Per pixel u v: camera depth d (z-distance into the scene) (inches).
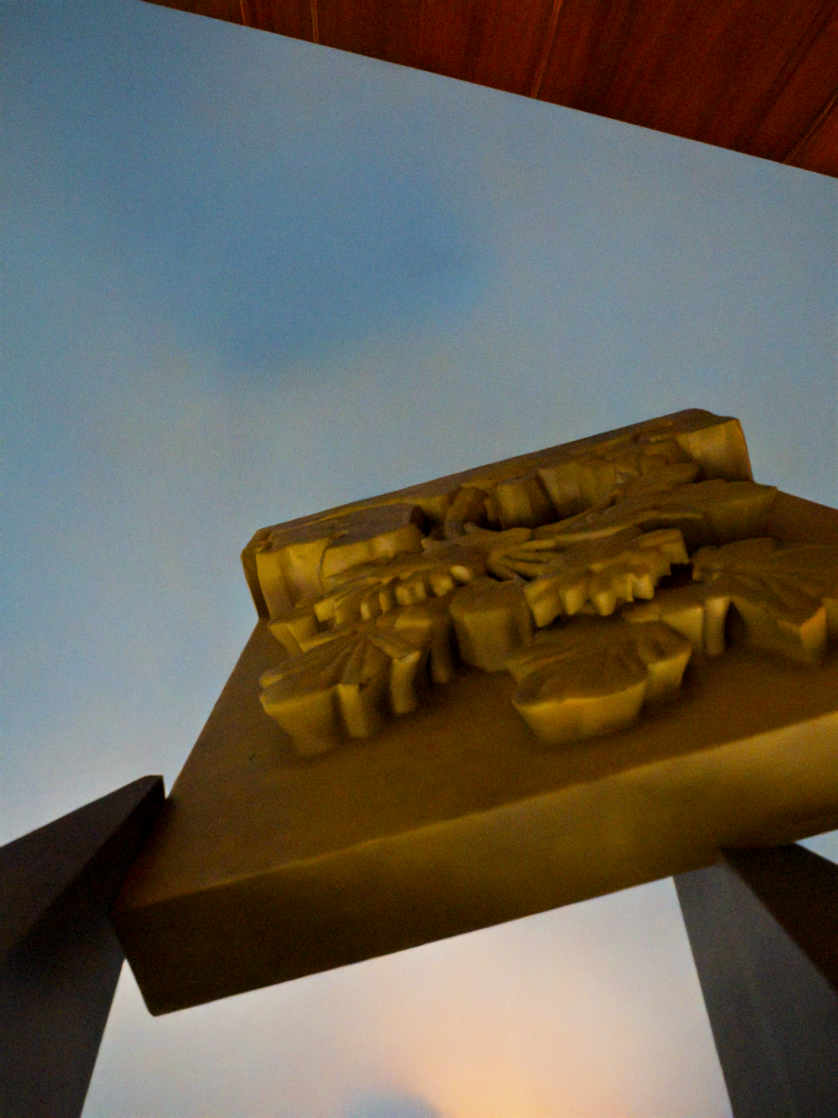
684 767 3.95
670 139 19.54
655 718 4.34
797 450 18.31
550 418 18.13
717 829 4.03
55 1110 3.48
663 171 19.38
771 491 6.15
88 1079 3.84
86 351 17.83
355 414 17.90
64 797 16.19
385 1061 15.65
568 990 16.06
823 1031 2.96
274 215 18.64
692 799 3.99
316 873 3.97
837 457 18.34
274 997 15.75
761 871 3.80
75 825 4.22
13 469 17.29
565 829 3.99
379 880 4.00
